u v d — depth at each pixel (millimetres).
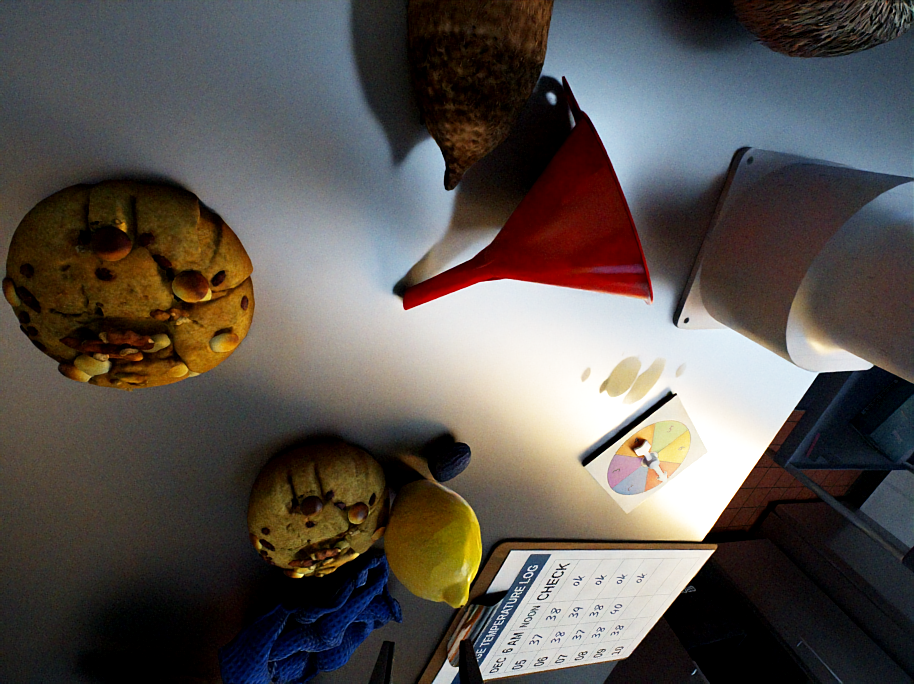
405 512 284
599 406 353
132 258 171
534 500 383
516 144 236
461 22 155
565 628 500
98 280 170
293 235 222
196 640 333
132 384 194
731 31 244
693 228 300
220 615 328
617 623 537
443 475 303
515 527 393
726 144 277
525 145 237
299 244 224
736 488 487
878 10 176
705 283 312
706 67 249
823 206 248
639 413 373
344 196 221
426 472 327
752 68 258
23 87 167
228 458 269
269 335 241
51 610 279
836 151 308
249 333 237
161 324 191
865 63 281
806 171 277
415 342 272
